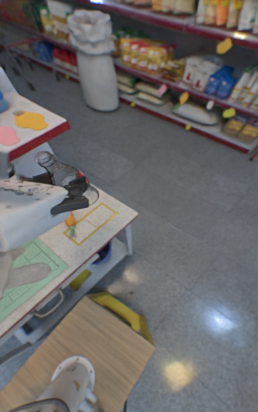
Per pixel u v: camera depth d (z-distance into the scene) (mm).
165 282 1365
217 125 2071
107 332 648
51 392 443
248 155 1995
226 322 1238
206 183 1814
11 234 167
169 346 1177
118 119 2332
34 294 538
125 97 2388
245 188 1779
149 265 1429
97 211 674
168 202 1711
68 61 2583
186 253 1472
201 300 1303
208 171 1890
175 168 1915
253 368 1128
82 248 605
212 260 1441
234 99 1678
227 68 1694
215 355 1155
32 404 393
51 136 410
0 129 399
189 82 1853
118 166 1938
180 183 1818
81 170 1917
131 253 1413
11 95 464
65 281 611
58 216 219
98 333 647
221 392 1080
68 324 661
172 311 1272
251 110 1657
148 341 640
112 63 1970
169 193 1760
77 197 239
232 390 1084
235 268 1409
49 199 201
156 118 2333
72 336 644
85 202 230
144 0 1609
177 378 1107
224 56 1757
